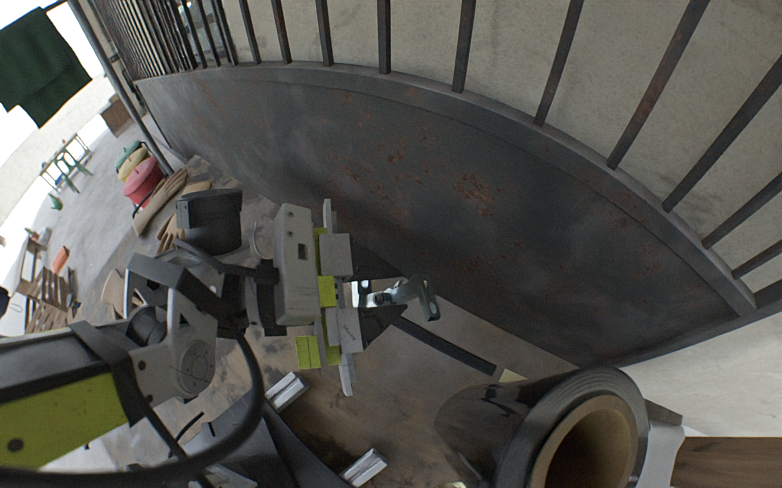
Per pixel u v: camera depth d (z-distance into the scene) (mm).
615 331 460
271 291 210
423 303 266
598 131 275
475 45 291
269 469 221
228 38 398
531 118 287
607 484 72
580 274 424
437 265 726
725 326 178
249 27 351
